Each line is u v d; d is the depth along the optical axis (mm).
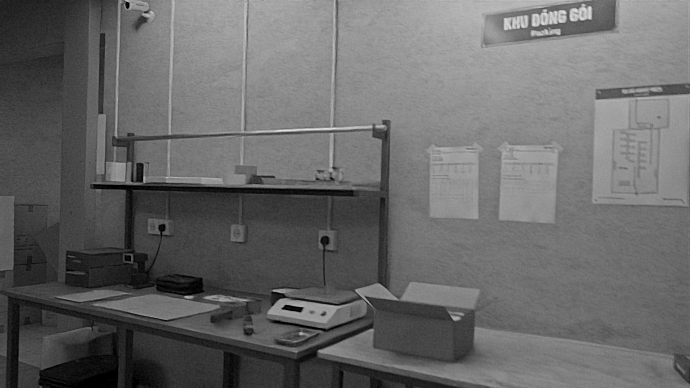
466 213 2265
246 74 2882
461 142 2280
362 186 2518
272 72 2793
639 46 1949
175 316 2209
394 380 1697
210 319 2088
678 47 1888
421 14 2378
